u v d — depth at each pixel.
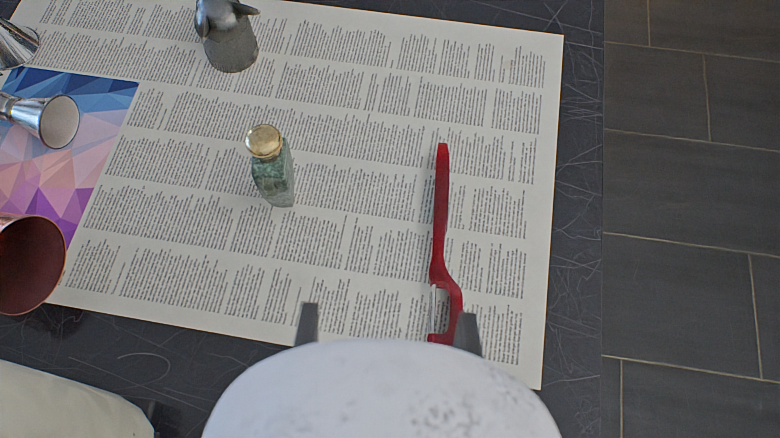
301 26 0.574
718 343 1.335
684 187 1.504
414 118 0.527
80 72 0.555
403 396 0.103
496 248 0.473
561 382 0.428
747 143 1.556
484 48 0.559
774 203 1.481
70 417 0.294
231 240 0.480
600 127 0.520
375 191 0.496
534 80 0.542
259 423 0.103
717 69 1.660
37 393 0.279
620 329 1.353
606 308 1.374
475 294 0.457
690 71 1.658
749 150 1.547
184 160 0.512
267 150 0.404
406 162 0.508
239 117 0.530
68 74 0.554
